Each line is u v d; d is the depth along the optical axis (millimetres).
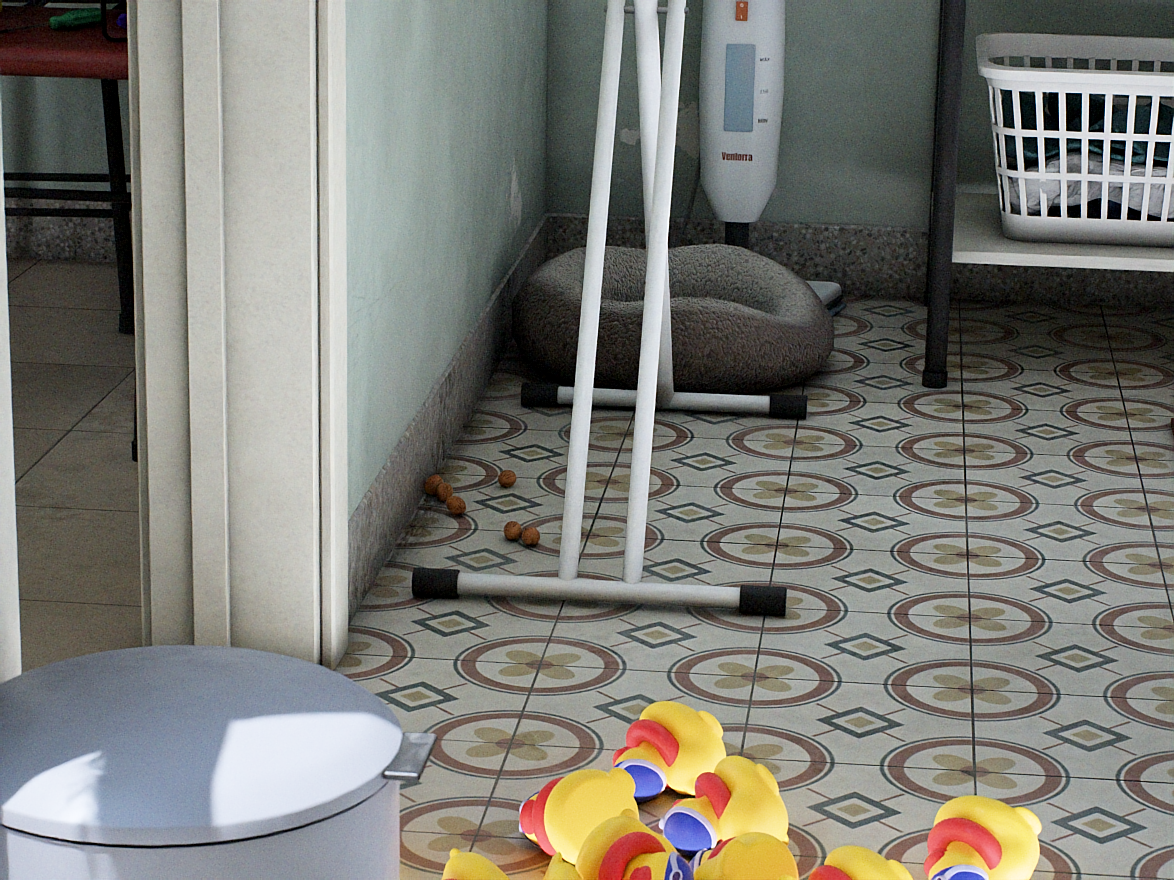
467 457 3420
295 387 2641
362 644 2806
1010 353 3940
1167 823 2428
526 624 2869
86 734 1543
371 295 2914
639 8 3115
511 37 3833
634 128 4236
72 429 3503
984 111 4173
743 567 3050
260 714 1570
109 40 3405
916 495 3307
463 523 3177
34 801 1501
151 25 2567
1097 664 2790
